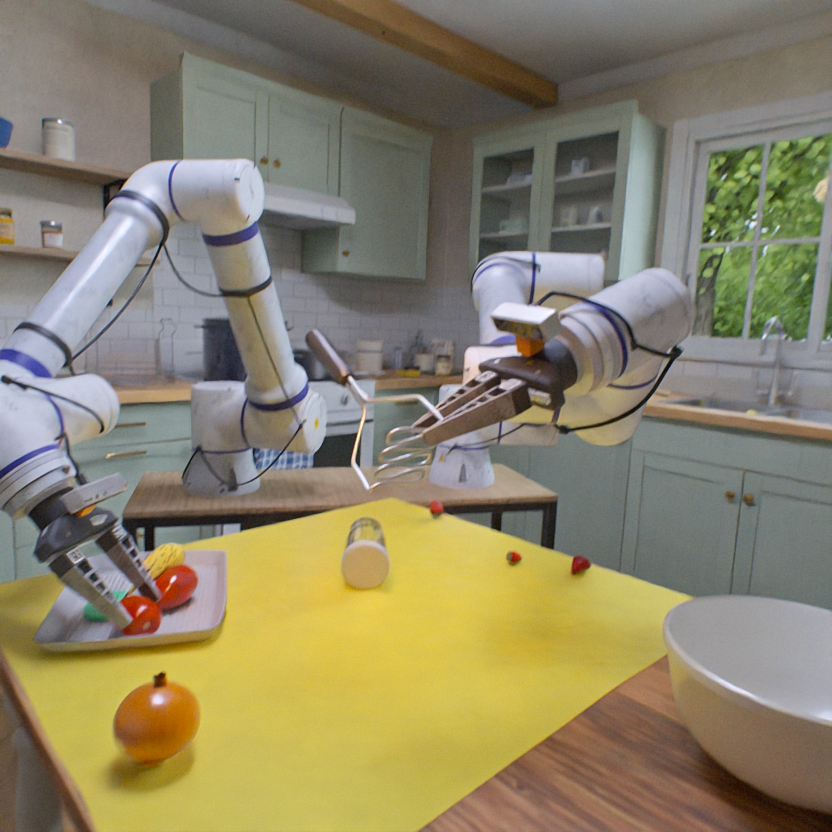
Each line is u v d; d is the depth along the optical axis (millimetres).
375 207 3221
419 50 2738
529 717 717
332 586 1043
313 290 3393
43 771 990
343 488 1788
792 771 542
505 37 2802
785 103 2616
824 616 725
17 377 958
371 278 3535
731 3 2432
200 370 2942
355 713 710
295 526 1334
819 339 2649
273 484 1799
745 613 754
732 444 2311
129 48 2626
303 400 1583
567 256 1330
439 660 829
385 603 988
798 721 524
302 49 3020
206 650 829
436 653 847
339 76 3276
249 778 604
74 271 1108
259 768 618
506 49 2923
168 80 2564
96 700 714
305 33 2848
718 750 592
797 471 2164
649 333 712
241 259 1323
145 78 2684
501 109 3620
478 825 560
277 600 983
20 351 998
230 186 1214
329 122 2960
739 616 753
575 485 2811
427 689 763
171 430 2364
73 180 2548
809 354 2624
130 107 2658
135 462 2296
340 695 743
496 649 864
